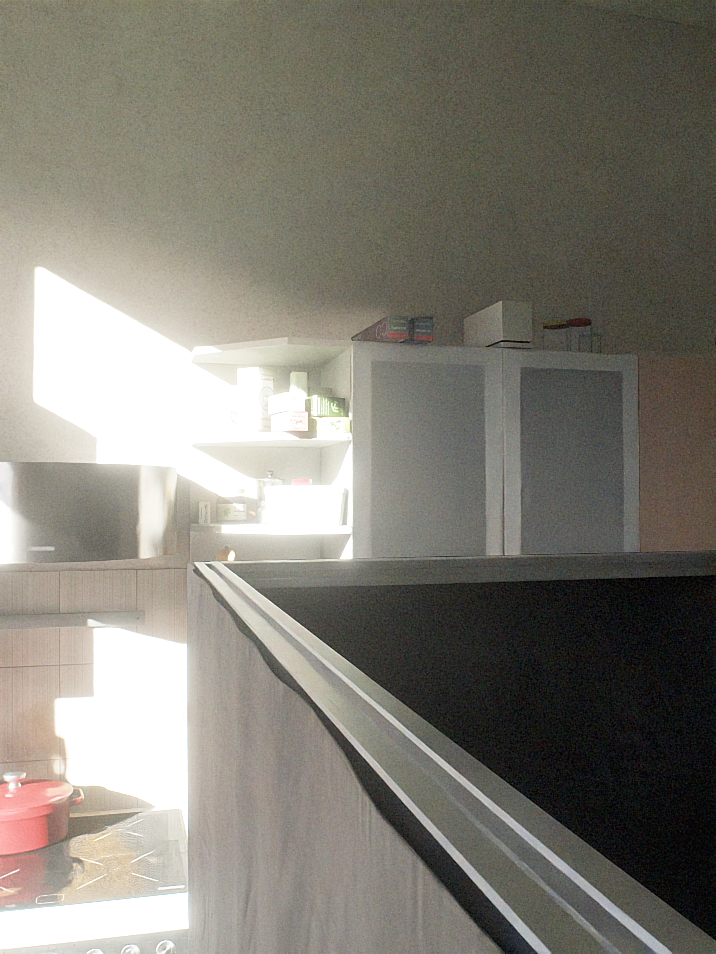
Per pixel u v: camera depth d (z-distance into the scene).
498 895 0.212
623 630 1.523
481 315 2.362
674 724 1.547
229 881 0.740
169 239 2.390
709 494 2.408
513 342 2.252
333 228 2.516
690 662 1.560
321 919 0.380
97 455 2.326
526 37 2.698
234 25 2.452
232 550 2.218
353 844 0.308
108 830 2.149
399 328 2.118
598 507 2.314
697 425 2.403
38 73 2.306
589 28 2.759
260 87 2.468
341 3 2.538
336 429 2.127
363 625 1.411
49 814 2.035
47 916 1.704
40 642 2.270
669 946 0.186
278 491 2.098
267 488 2.180
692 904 1.551
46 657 2.273
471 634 1.456
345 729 0.368
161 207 2.386
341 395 2.242
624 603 1.525
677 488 2.380
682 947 0.186
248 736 0.605
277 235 2.471
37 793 2.055
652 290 2.796
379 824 0.269
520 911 0.204
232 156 2.442
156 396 2.371
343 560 1.361
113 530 1.893
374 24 2.564
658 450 2.367
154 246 2.379
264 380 2.177
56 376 2.303
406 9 2.593
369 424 2.150
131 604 2.335
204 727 1.034
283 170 2.480
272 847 0.482
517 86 2.685
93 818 2.230
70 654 2.290
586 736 1.504
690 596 1.563
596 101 2.758
